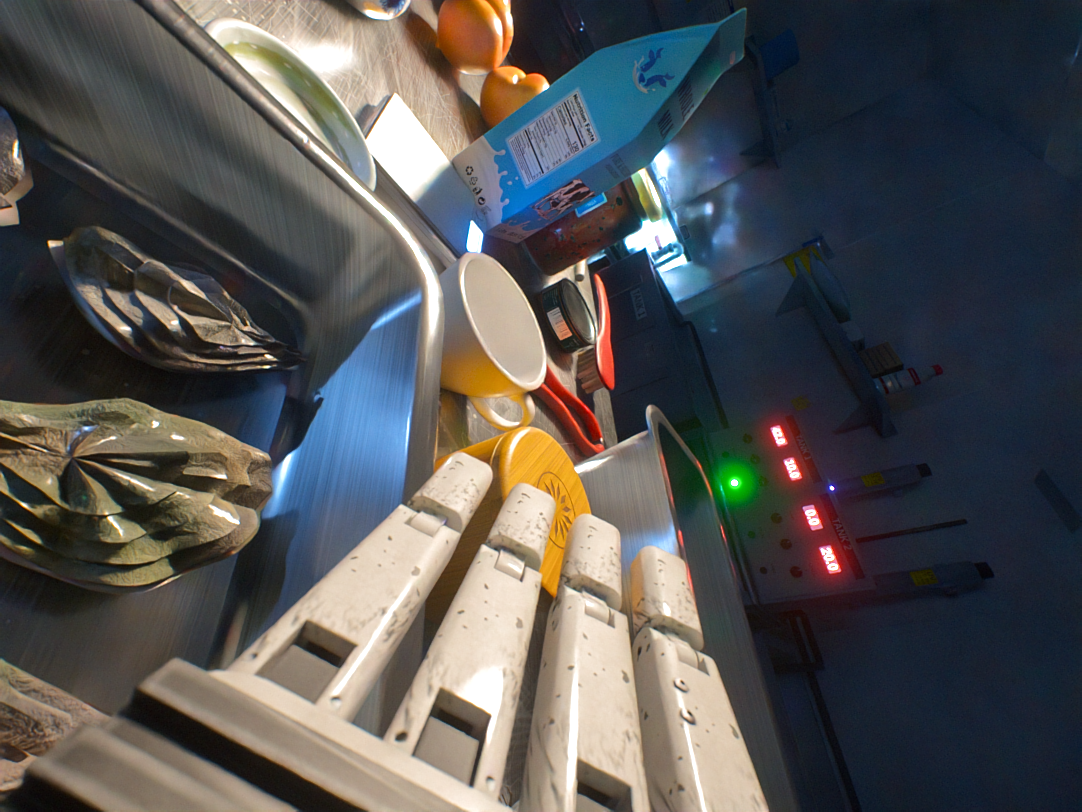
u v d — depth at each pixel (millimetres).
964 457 1907
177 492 125
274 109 160
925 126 2749
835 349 2339
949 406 2019
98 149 156
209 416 167
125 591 115
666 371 1932
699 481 451
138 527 118
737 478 1612
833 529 1385
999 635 1581
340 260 203
